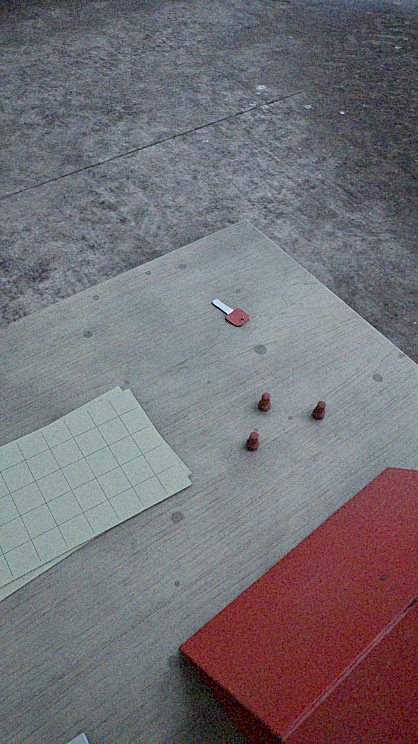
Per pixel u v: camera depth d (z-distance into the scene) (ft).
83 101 9.011
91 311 2.268
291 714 1.131
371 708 1.209
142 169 7.955
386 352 2.183
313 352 2.172
